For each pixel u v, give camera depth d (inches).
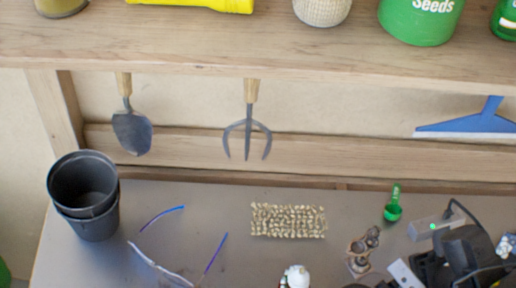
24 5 28.08
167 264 41.77
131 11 28.08
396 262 30.89
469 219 45.68
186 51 26.49
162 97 42.14
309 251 43.17
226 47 26.80
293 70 26.22
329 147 44.56
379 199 46.43
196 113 43.54
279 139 44.12
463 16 29.61
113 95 42.03
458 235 29.63
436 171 46.94
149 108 43.17
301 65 26.36
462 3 26.16
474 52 27.85
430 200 46.64
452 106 42.17
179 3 27.89
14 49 26.04
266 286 41.20
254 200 45.69
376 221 45.13
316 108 42.79
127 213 44.19
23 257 65.93
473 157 45.25
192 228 43.78
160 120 44.30
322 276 41.94
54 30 26.97
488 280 28.48
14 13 27.66
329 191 46.63
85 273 40.80
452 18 26.59
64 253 41.65
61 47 26.25
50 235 42.48
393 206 45.57
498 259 28.82
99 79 40.64
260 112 43.30
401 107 42.44
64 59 25.83
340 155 45.37
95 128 43.69
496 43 28.45
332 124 44.26
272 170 47.24
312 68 26.29
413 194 46.92
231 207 45.16
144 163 46.85
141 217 44.07
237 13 28.38
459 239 29.01
